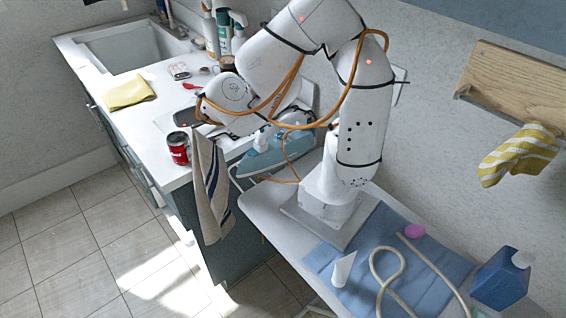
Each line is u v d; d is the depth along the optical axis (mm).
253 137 1045
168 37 1637
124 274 1640
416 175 948
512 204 754
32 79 1608
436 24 694
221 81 533
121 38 1706
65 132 1865
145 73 1322
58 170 1953
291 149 971
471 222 873
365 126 477
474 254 918
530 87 597
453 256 762
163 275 1641
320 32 465
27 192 1901
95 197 1991
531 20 305
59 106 1764
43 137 1800
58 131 1836
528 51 587
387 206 865
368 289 702
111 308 1519
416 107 835
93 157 2059
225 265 1443
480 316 662
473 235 888
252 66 500
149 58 1866
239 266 1547
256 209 852
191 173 940
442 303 683
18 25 1453
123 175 2126
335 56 484
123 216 1894
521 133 597
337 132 632
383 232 807
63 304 1527
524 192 718
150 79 1289
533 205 716
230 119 557
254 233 1454
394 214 847
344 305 676
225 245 1340
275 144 956
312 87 1104
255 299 1562
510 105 640
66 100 1771
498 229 817
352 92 443
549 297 794
